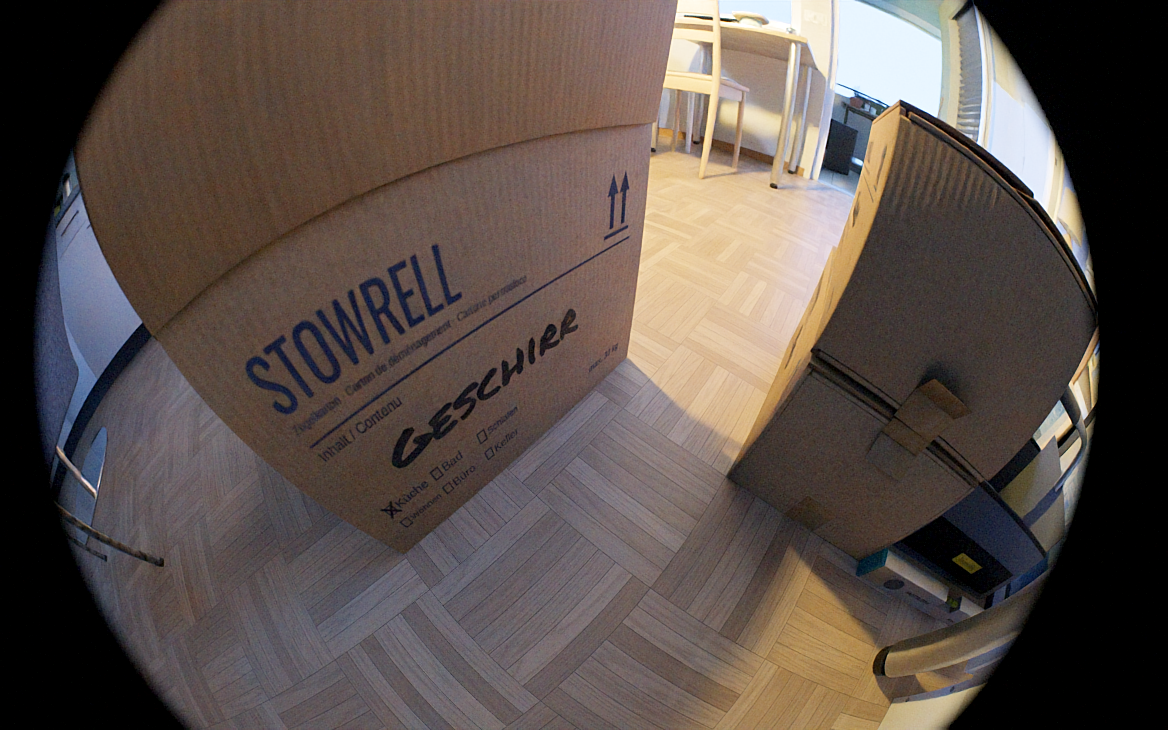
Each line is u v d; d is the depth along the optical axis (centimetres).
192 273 7.2
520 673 21.1
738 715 15.1
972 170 5.5
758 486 31.9
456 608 25.6
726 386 44.9
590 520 32.7
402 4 7.4
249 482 32.3
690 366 47.8
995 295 6.9
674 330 53.5
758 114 150.9
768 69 126.1
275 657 15.8
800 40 66.8
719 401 43.1
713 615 24.1
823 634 19.1
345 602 24.0
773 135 152.8
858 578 22.4
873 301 15.2
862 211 18.3
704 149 112.1
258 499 30.8
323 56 6.9
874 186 14.2
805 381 22.1
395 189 14.1
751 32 80.4
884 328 15.2
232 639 14.5
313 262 12.6
